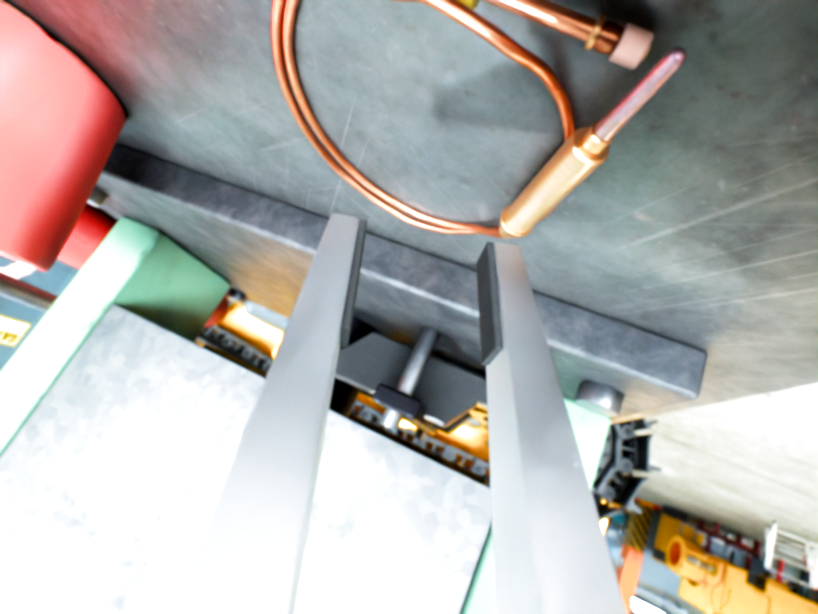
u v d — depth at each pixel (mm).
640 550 10481
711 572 7252
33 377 311
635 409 224
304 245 222
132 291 346
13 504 281
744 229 111
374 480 261
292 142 172
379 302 254
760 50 73
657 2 73
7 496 283
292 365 72
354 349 286
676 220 119
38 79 171
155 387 301
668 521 9978
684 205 112
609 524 13543
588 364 190
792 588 12096
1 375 315
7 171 165
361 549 247
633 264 147
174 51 150
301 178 199
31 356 318
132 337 319
